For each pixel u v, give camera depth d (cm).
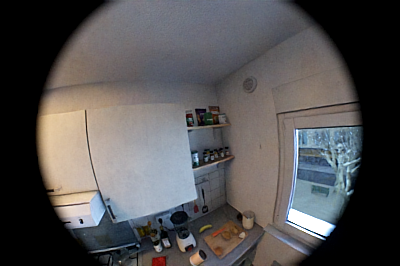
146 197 51.2
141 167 51.3
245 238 65.2
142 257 51.1
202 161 98.5
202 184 105.7
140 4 21.6
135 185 48.9
